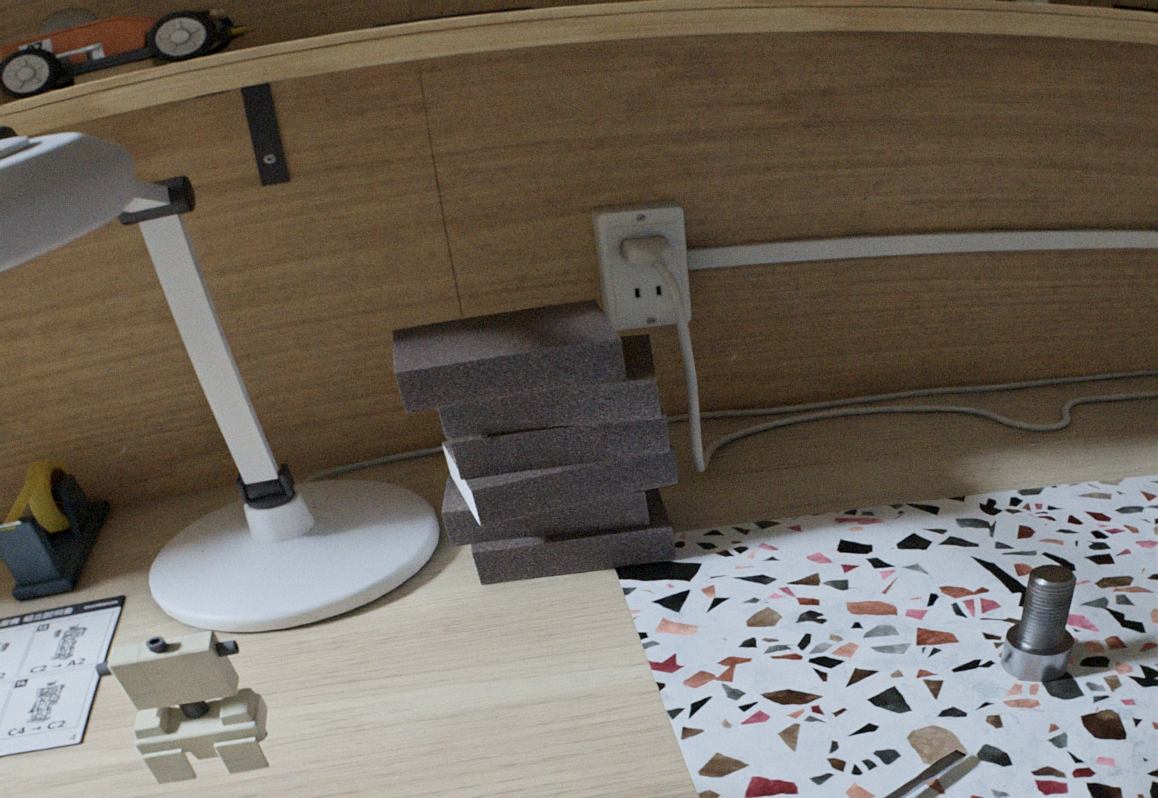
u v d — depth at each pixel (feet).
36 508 1.935
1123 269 2.361
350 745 1.544
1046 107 1.992
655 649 1.712
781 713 1.582
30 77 1.181
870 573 1.873
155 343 1.951
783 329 2.311
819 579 1.861
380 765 1.509
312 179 1.783
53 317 1.831
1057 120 2.021
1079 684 1.618
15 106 1.096
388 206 1.872
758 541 1.965
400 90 1.688
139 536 2.083
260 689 1.655
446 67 1.675
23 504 1.840
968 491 2.109
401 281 2.007
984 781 1.457
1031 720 1.555
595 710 1.599
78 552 1.980
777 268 2.188
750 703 1.601
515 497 1.725
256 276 1.908
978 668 1.655
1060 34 1.388
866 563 1.899
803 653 1.695
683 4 1.255
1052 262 2.311
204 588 1.811
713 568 1.896
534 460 1.716
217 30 1.342
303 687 1.657
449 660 1.705
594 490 1.776
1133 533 1.971
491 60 1.686
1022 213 2.195
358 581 1.819
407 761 1.515
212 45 1.257
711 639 1.730
